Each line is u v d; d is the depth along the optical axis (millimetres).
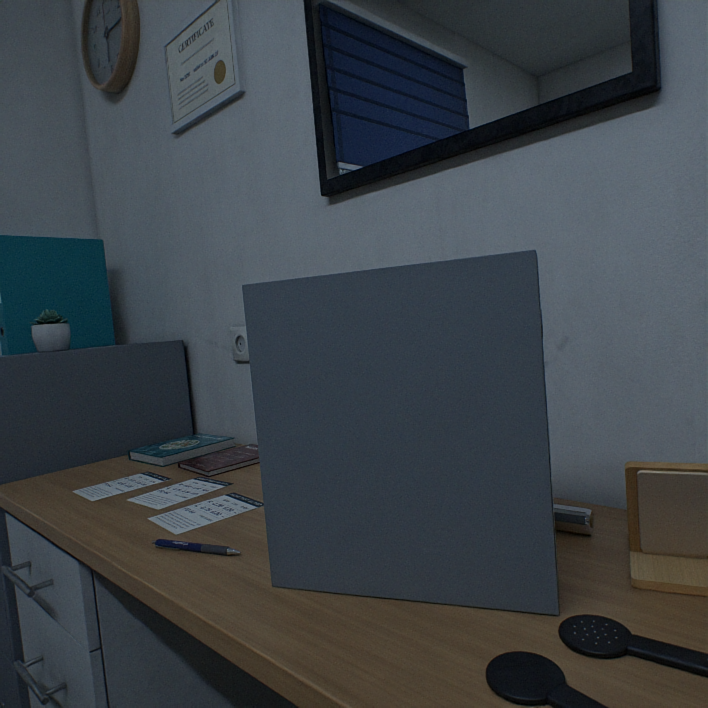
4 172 1645
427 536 519
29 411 1214
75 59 1792
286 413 559
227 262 1323
